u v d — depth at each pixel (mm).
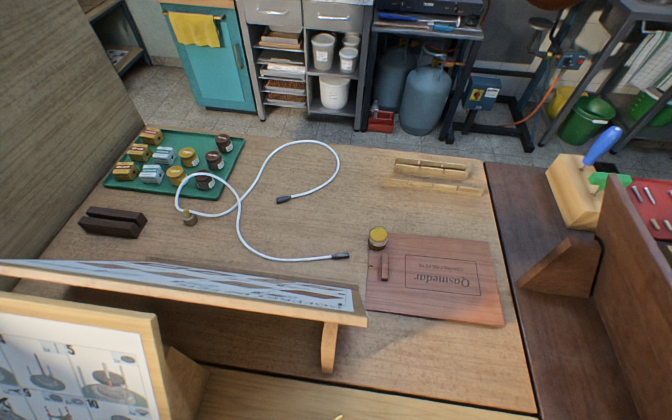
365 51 1838
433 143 2248
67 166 718
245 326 593
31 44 611
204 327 590
